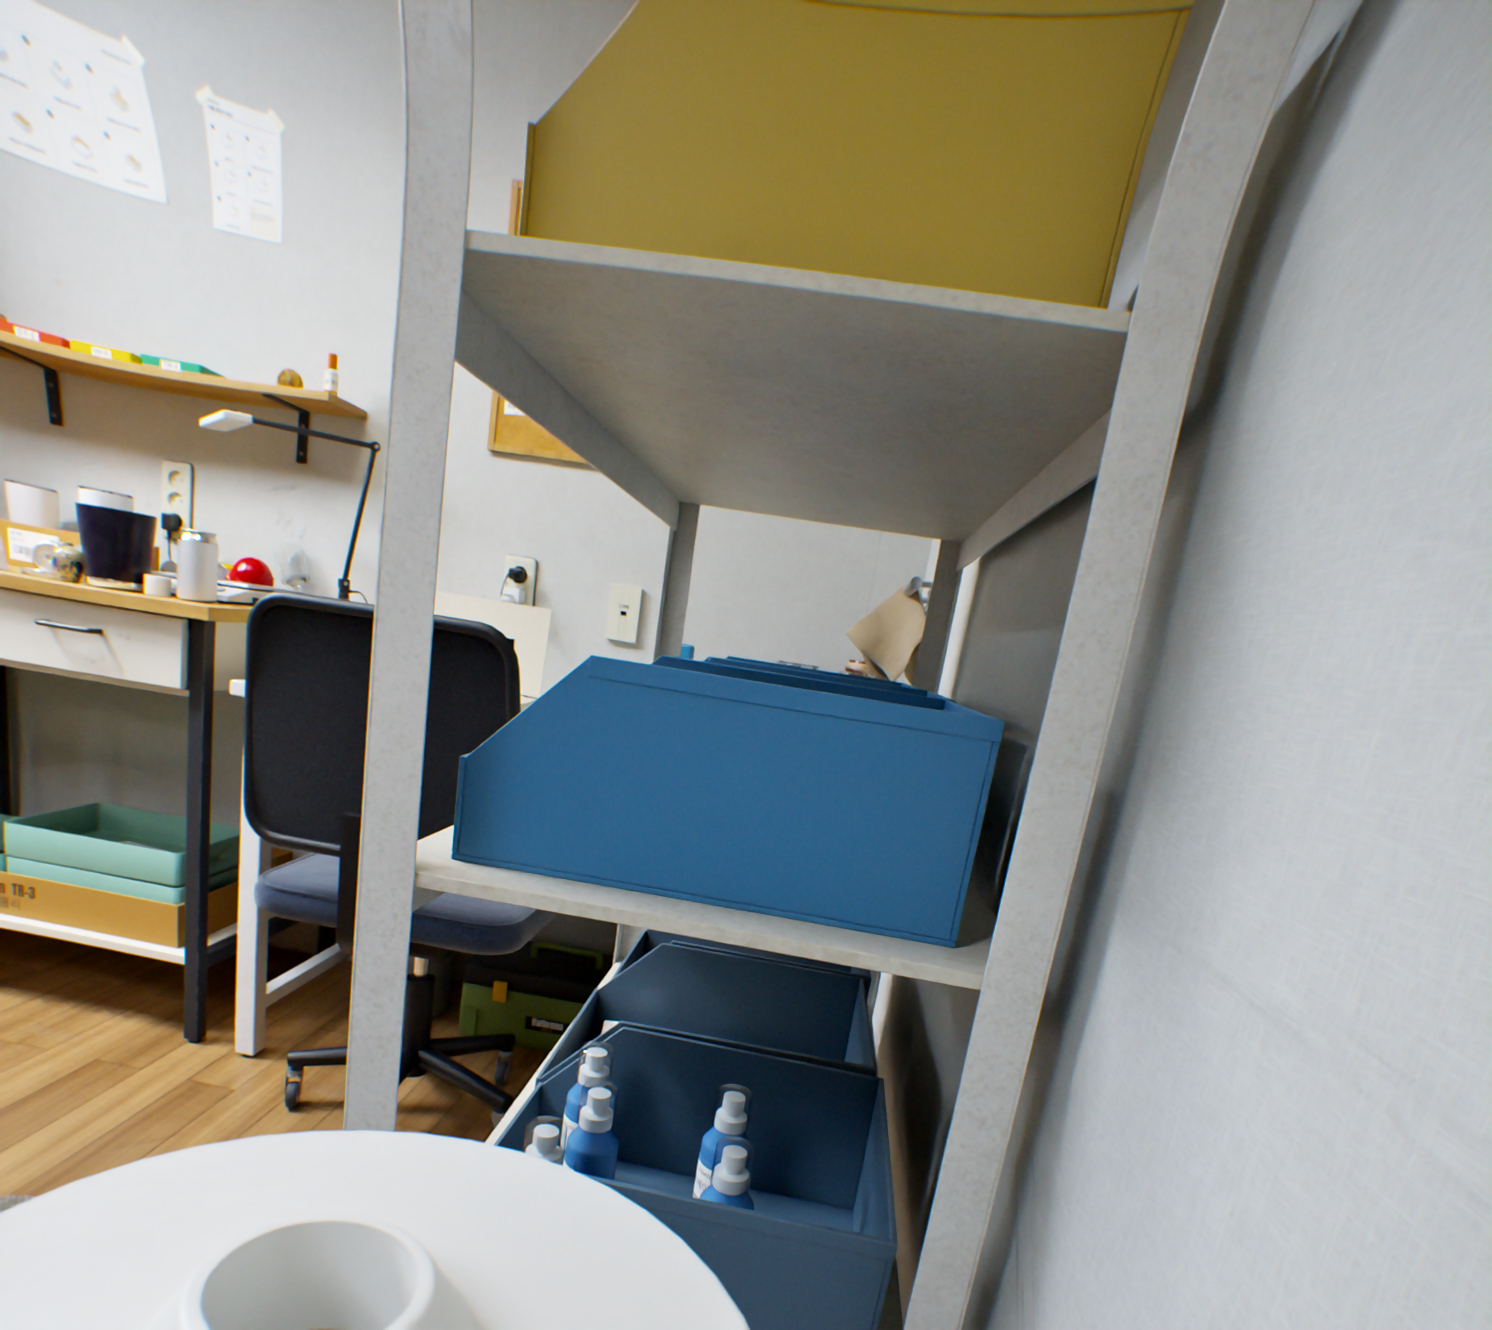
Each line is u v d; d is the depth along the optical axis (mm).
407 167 439
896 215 455
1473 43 327
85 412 2164
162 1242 199
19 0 2015
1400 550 274
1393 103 357
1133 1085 405
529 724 529
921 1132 898
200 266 2065
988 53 439
